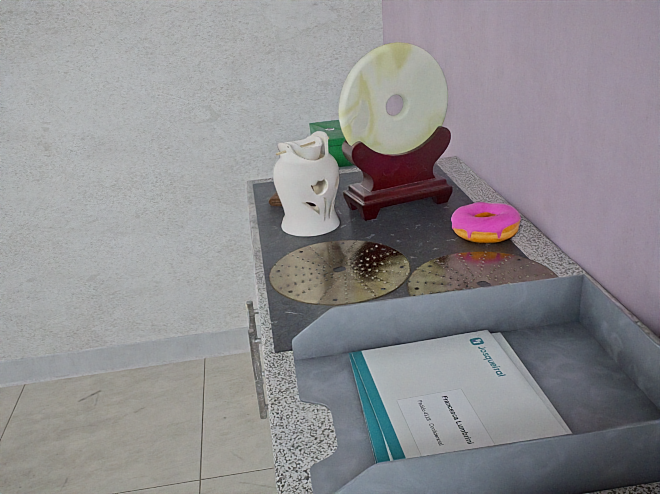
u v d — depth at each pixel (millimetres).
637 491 567
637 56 748
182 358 2330
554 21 929
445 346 762
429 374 717
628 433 548
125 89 1951
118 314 2237
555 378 710
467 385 694
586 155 889
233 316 2303
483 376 706
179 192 2099
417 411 663
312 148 1055
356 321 766
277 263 1008
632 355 691
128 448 1939
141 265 2179
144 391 2184
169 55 1931
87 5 1848
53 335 2233
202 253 2193
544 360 740
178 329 2292
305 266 992
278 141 2080
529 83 1035
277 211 1205
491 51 1171
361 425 665
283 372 761
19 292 2155
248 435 1952
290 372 760
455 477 543
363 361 747
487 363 726
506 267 943
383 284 924
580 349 754
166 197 2099
